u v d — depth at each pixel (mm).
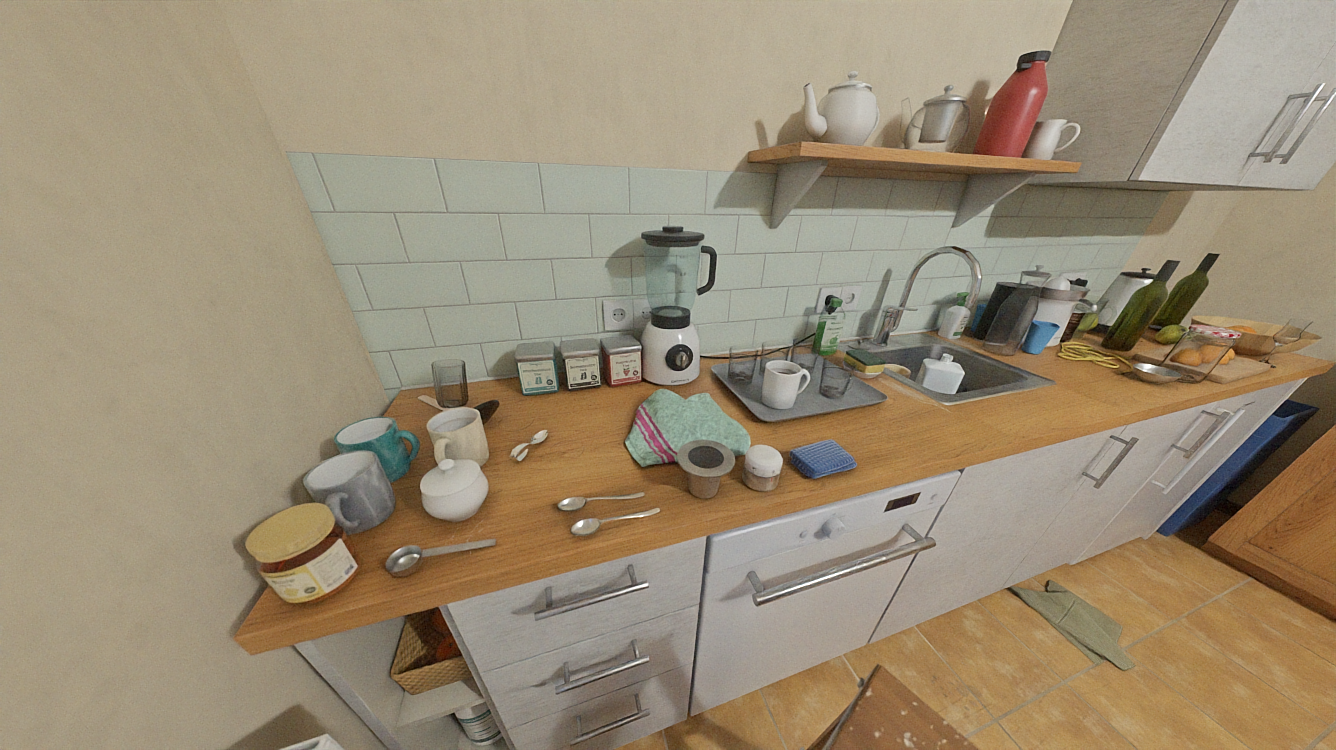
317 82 633
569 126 770
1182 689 1135
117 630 343
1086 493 1101
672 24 744
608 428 770
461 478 525
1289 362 1182
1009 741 1017
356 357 813
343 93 649
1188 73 824
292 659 534
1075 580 1455
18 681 281
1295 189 1170
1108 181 960
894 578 949
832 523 689
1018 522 1038
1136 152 908
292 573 402
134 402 382
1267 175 1074
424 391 893
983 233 1261
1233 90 870
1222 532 1505
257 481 517
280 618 419
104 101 393
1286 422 1357
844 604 928
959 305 1276
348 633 559
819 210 1031
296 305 645
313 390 658
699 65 790
